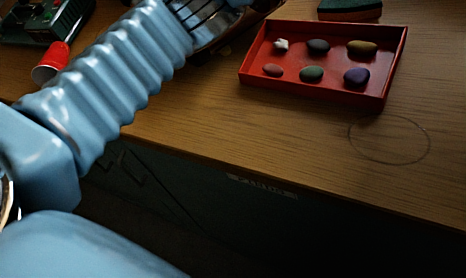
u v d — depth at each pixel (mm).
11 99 821
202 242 1178
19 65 903
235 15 318
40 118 240
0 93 866
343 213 412
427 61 393
